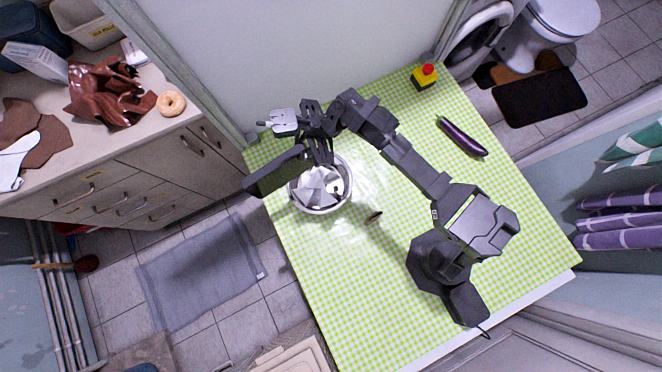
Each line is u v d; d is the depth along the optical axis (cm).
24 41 75.2
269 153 90.3
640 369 74.0
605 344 85.7
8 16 73.7
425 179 43.6
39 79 82.1
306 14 57.8
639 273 100.0
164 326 144.9
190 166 106.0
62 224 138.8
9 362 108.8
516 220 40.8
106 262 153.9
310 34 63.4
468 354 119.4
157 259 153.4
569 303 102.2
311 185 78.6
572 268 128.6
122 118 77.2
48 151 76.0
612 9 195.4
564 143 103.2
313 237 83.4
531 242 82.7
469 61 148.5
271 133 92.1
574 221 115.5
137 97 80.4
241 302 148.3
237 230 157.1
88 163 75.9
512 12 120.2
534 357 99.7
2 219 130.9
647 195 79.3
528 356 101.7
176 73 52.4
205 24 49.4
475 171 88.3
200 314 146.2
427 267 74.3
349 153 90.1
